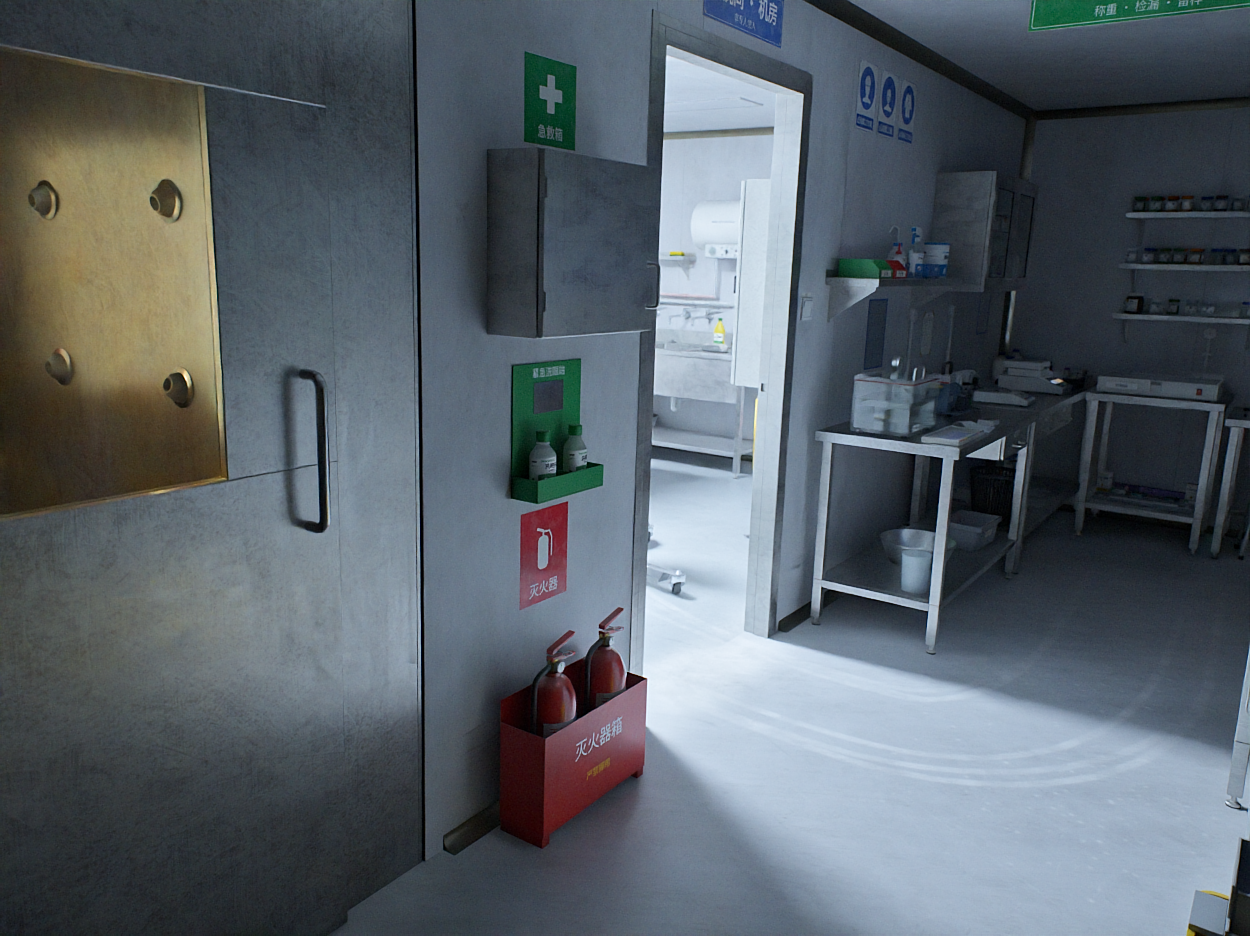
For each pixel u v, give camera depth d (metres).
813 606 4.089
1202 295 5.666
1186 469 5.840
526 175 2.202
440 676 2.379
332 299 1.916
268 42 1.731
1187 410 5.791
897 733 3.177
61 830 1.630
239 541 1.821
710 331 7.484
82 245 2.350
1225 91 5.247
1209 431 5.205
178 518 1.715
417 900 2.289
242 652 1.862
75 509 1.570
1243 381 5.619
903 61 4.256
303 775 2.027
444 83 2.124
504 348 2.401
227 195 1.706
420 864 2.421
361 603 2.143
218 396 1.759
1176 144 5.630
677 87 5.484
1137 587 4.754
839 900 2.340
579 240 2.309
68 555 1.572
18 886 1.588
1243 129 5.451
